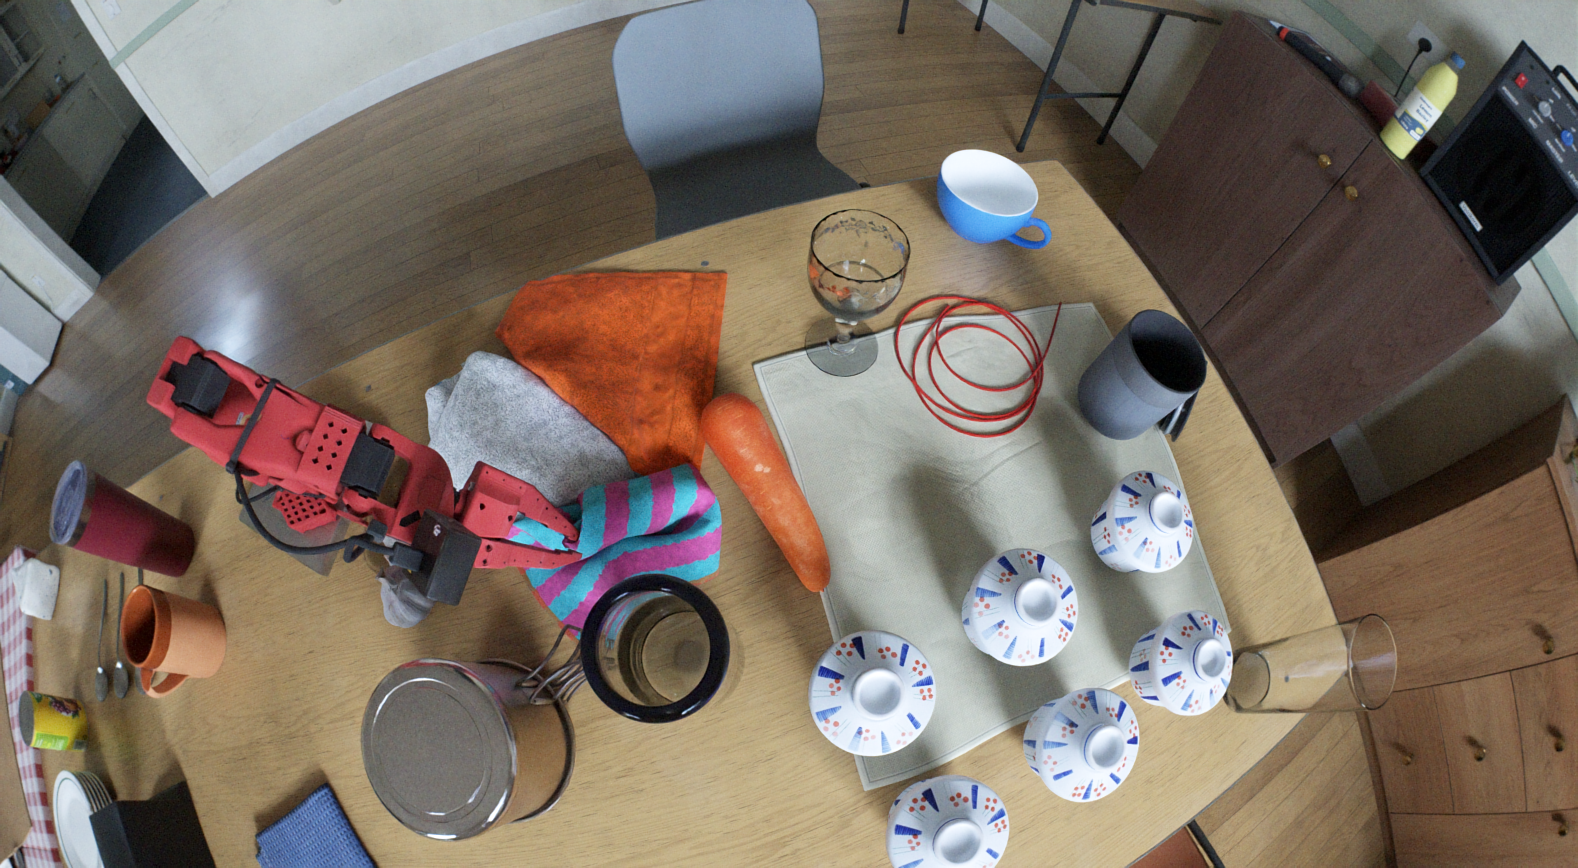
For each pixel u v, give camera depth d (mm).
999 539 472
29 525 1064
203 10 1006
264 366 1355
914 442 504
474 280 1460
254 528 435
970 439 506
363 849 343
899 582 457
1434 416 945
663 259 578
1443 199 581
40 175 1343
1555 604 405
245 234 1600
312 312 1430
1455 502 695
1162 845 590
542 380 514
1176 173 1222
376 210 1595
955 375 529
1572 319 426
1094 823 380
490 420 453
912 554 466
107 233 1760
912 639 440
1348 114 674
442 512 327
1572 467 402
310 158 1761
